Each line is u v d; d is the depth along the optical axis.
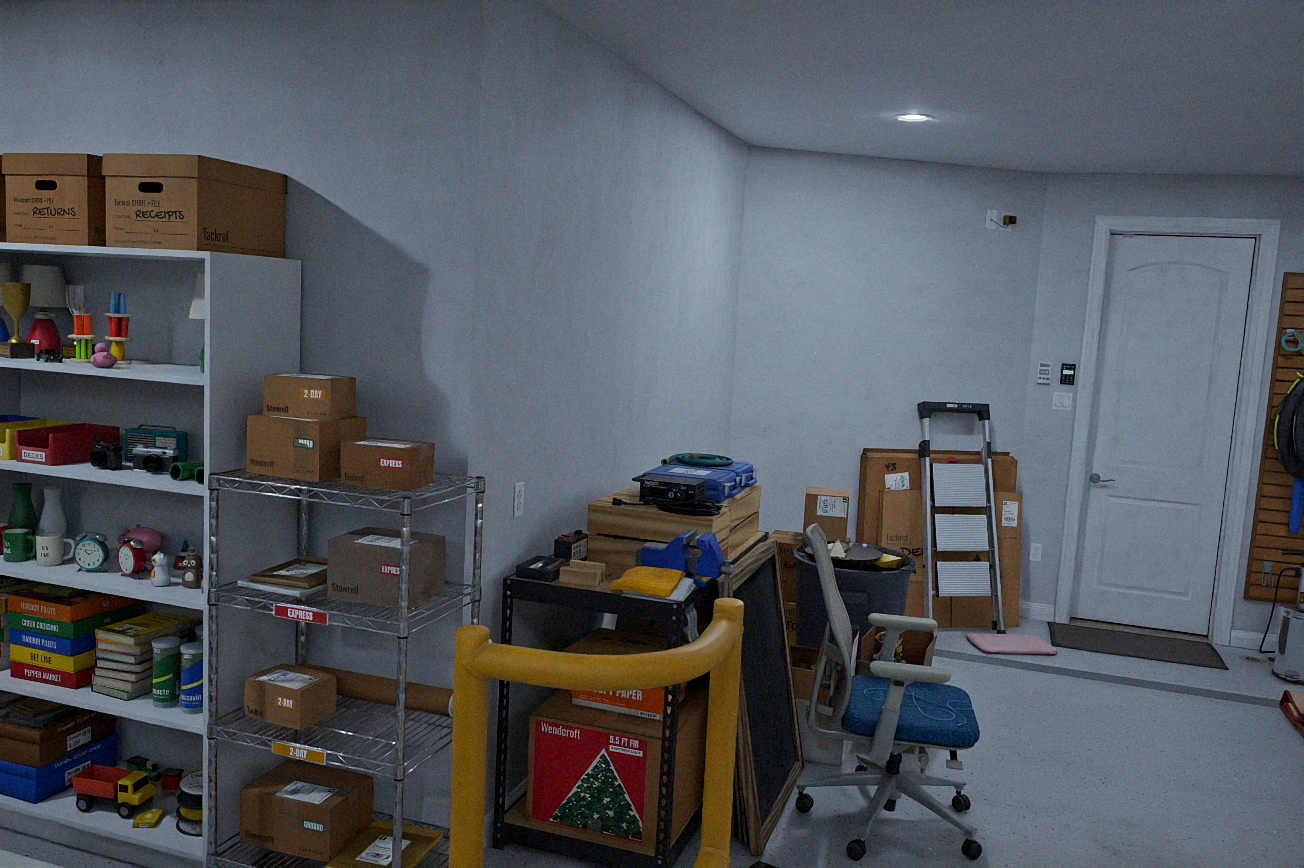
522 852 3.520
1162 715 5.125
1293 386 5.953
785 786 4.000
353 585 2.978
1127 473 6.553
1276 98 4.164
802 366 6.277
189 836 3.275
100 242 3.131
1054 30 3.393
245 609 3.220
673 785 3.338
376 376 3.292
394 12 3.153
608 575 3.514
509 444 3.475
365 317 3.285
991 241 6.429
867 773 3.863
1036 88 4.220
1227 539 6.312
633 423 4.613
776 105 4.849
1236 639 6.343
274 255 3.299
